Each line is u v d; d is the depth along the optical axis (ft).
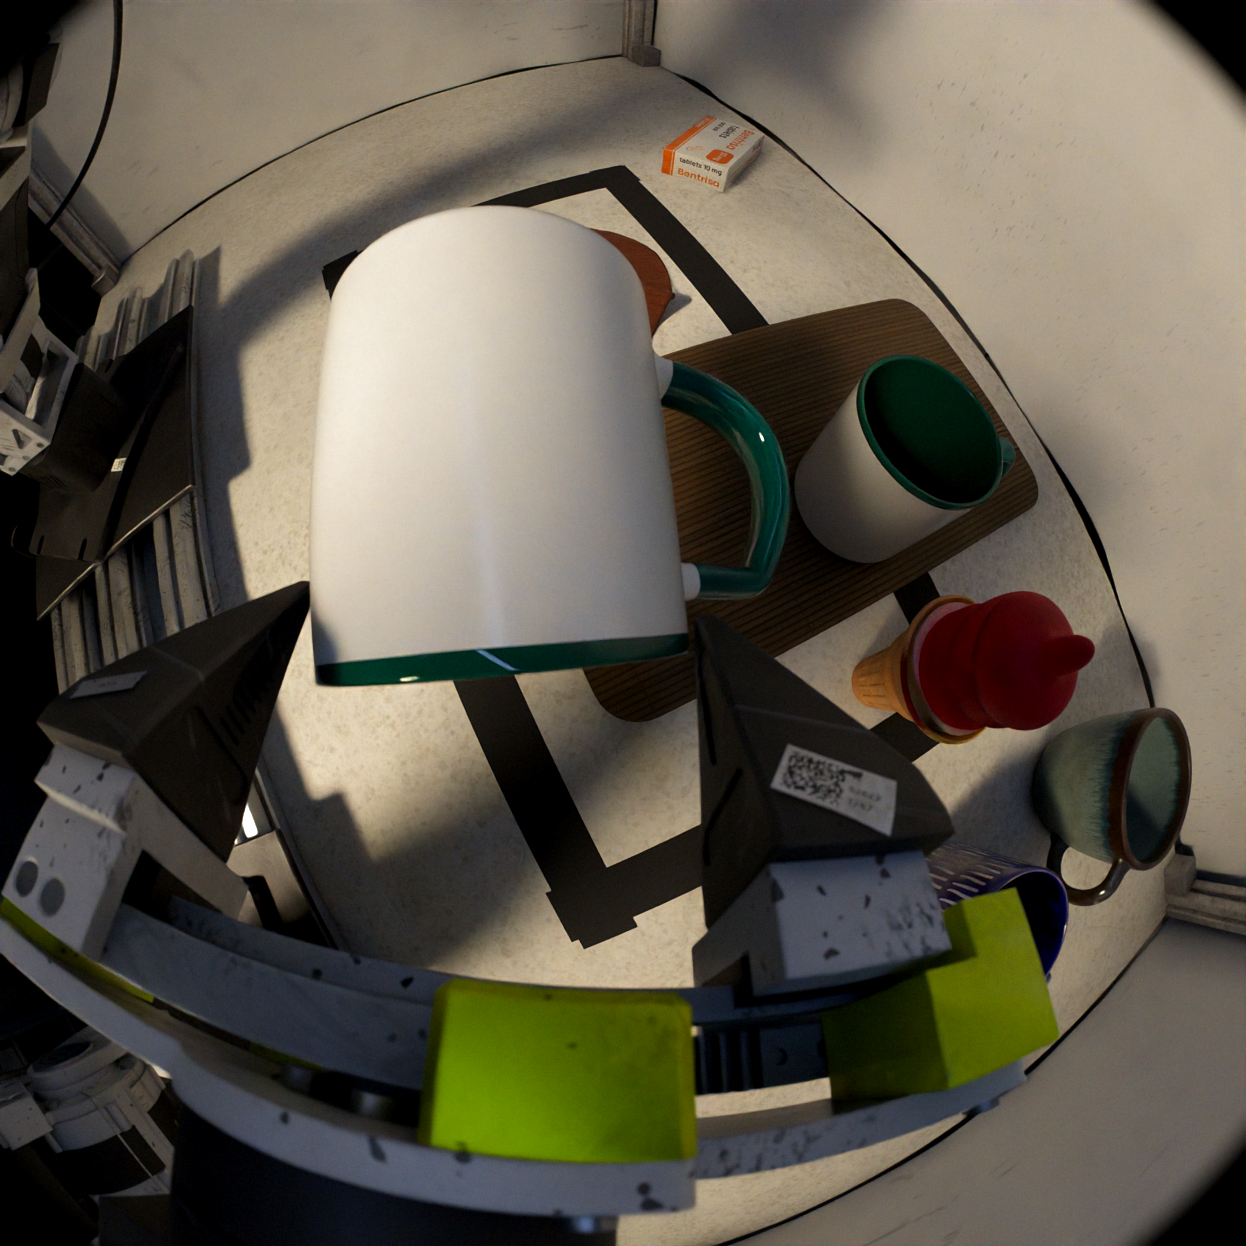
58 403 0.588
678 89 1.270
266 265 1.056
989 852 0.689
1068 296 0.713
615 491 0.268
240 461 0.934
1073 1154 0.363
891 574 0.909
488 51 1.160
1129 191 0.398
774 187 1.136
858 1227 0.517
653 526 0.291
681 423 0.952
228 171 1.117
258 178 1.169
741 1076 0.177
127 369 0.826
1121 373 0.678
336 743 0.837
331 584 0.251
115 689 0.178
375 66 1.027
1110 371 0.704
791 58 0.892
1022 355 0.936
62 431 0.609
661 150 1.158
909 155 0.846
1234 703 0.604
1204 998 0.423
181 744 0.190
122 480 0.778
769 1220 0.631
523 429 0.243
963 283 0.995
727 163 1.032
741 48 0.982
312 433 0.947
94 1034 0.304
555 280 0.258
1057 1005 0.738
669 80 1.289
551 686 0.867
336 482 0.250
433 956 0.772
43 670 3.263
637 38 1.207
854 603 0.896
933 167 0.815
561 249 0.262
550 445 0.248
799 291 1.046
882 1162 0.665
